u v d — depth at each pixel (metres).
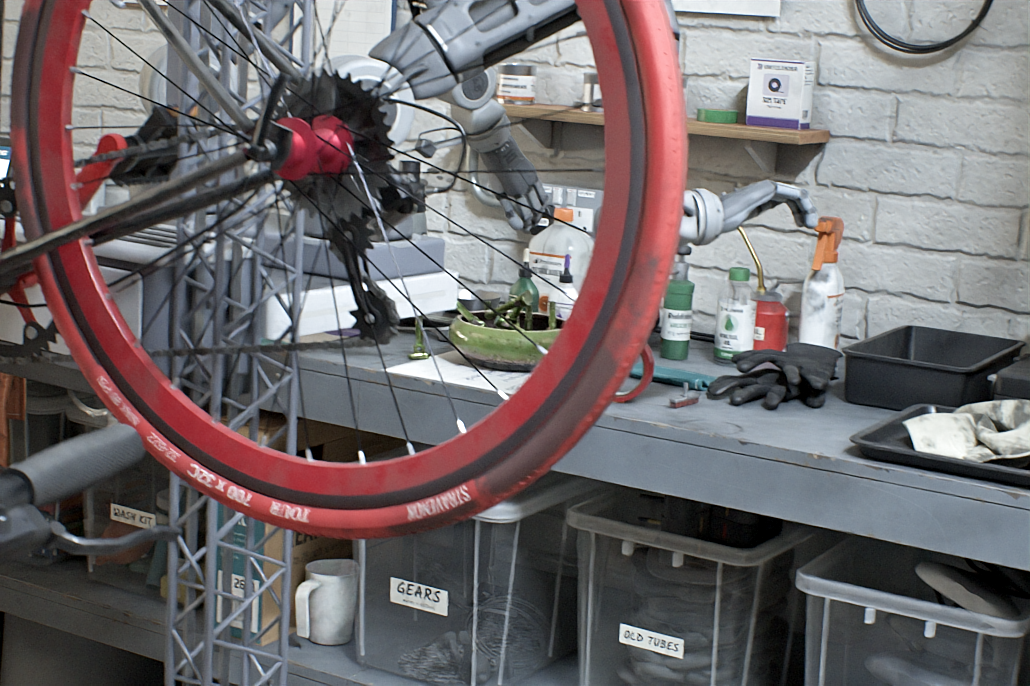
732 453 2.178
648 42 1.379
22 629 3.059
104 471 1.228
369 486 1.566
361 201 1.561
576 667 2.636
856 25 2.671
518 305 2.494
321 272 2.039
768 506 2.162
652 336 2.818
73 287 1.694
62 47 1.664
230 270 1.825
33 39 1.674
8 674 3.095
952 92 2.608
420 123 3.099
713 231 2.060
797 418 2.301
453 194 3.082
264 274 1.837
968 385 2.334
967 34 2.560
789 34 2.728
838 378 2.505
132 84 3.433
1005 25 2.556
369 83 2.022
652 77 1.381
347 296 1.979
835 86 2.700
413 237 2.110
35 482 1.161
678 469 2.219
